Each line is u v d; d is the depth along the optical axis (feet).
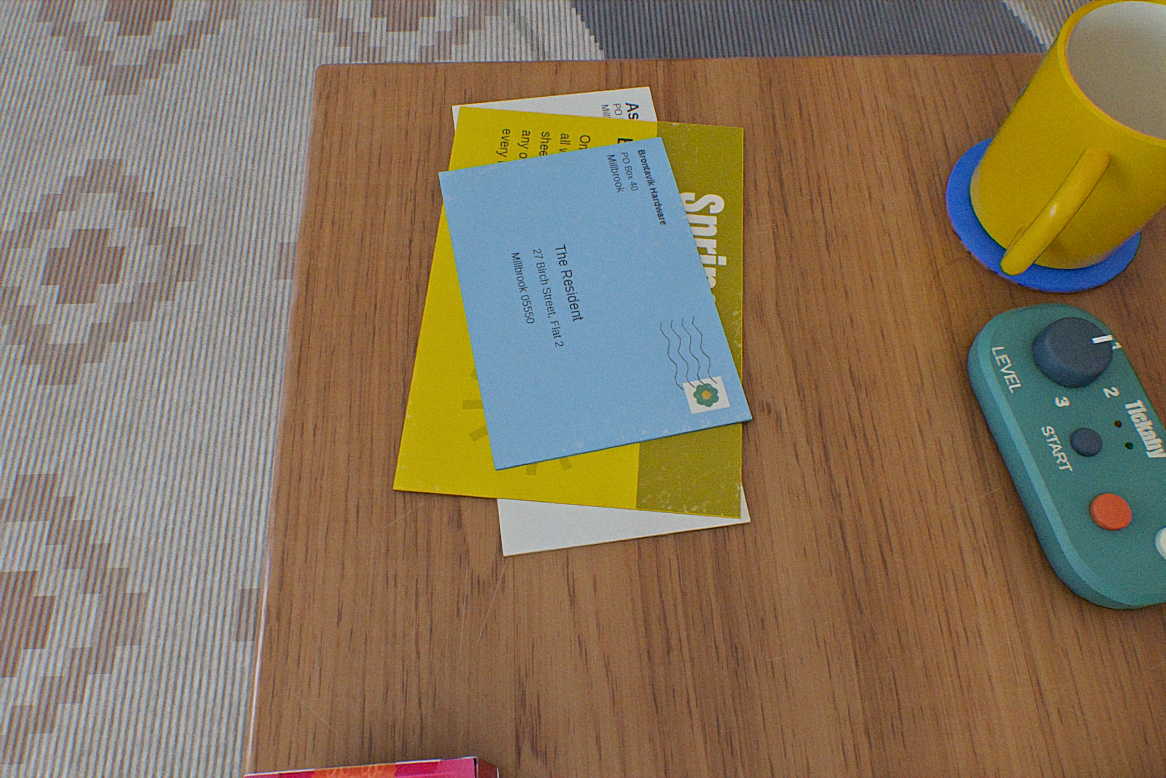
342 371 1.318
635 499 1.235
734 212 1.437
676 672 1.151
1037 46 3.565
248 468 2.767
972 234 1.418
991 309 1.385
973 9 3.643
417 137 1.500
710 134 1.502
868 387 1.325
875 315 1.376
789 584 1.201
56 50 3.452
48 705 2.470
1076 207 1.139
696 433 1.277
